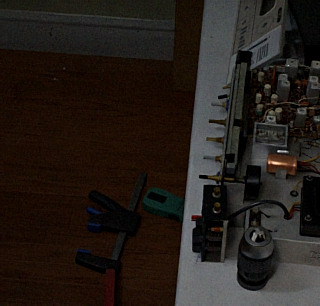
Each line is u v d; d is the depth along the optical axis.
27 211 2.473
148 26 2.823
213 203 1.382
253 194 1.421
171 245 2.399
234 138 1.470
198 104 1.679
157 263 2.358
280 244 1.405
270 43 1.684
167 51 2.881
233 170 1.428
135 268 2.347
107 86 2.819
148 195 2.475
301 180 1.480
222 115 1.660
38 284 2.310
